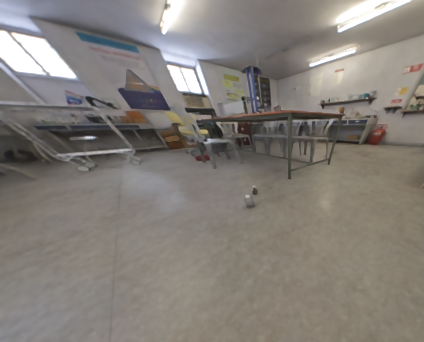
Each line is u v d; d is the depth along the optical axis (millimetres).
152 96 2974
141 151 3154
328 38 2460
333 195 1071
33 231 746
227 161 2145
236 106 1816
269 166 1850
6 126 2040
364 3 1756
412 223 759
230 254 594
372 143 3555
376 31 2294
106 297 450
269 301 433
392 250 600
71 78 2445
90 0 1653
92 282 495
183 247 632
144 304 431
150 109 3054
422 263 543
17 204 1016
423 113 2877
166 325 385
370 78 3115
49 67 2278
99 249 629
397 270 518
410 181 1304
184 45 2601
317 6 1789
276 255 586
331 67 3475
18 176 1619
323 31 2273
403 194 1069
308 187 1214
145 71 2741
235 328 377
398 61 2716
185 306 425
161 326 383
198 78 3508
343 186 1222
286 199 1024
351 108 3679
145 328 380
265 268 533
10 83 2002
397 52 2663
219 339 358
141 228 755
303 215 841
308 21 2047
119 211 911
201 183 1336
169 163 2083
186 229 742
